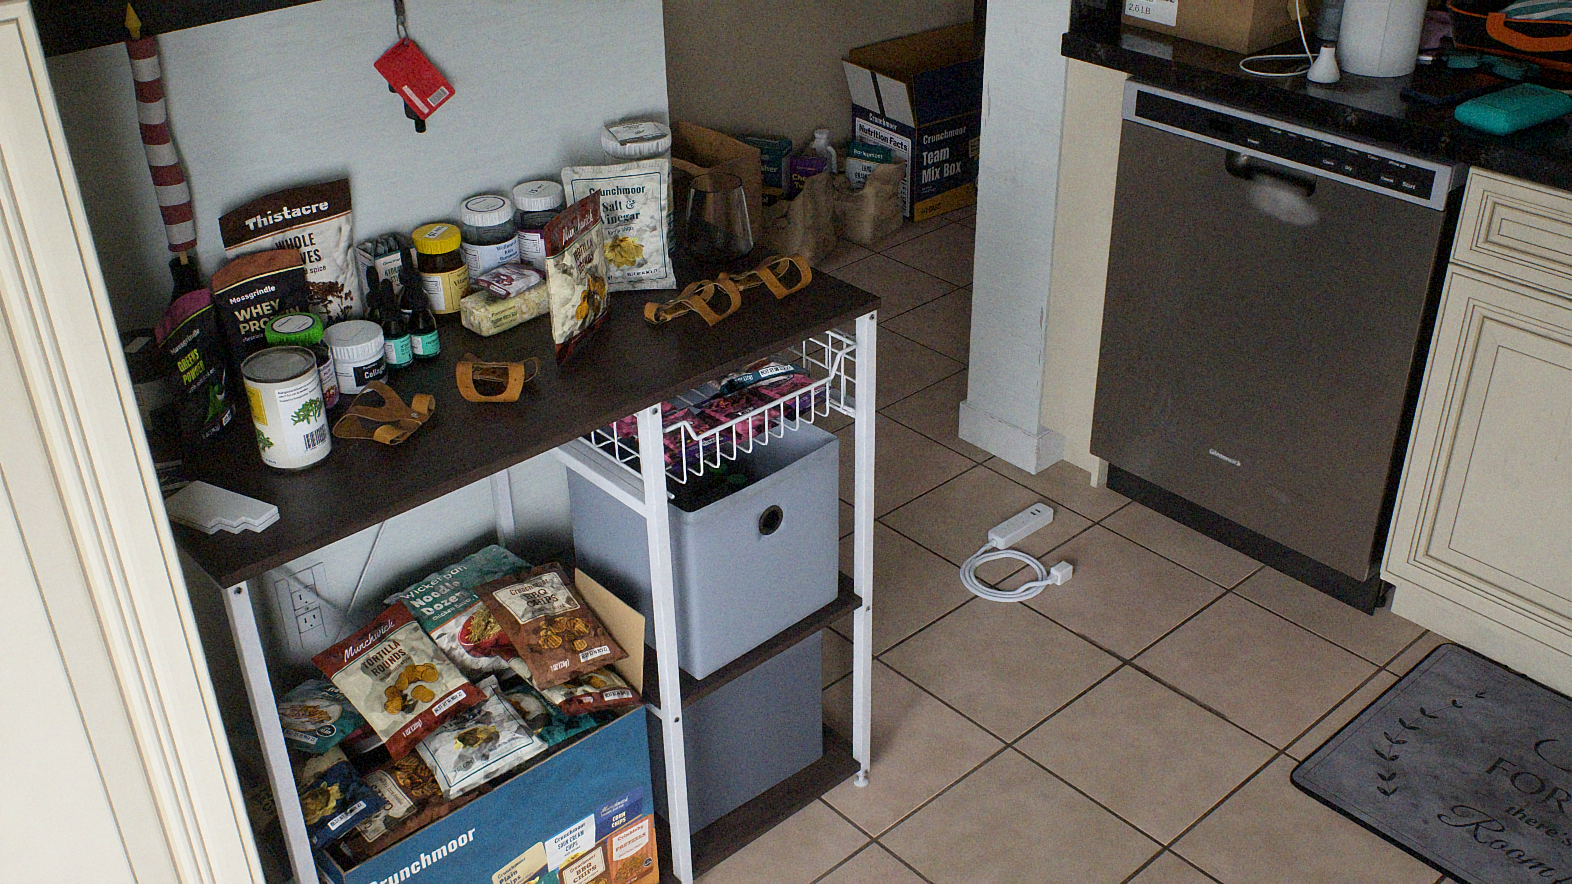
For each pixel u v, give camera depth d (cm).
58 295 107.2
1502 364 232.7
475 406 174.9
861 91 429.2
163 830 131.3
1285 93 241.2
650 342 187.8
